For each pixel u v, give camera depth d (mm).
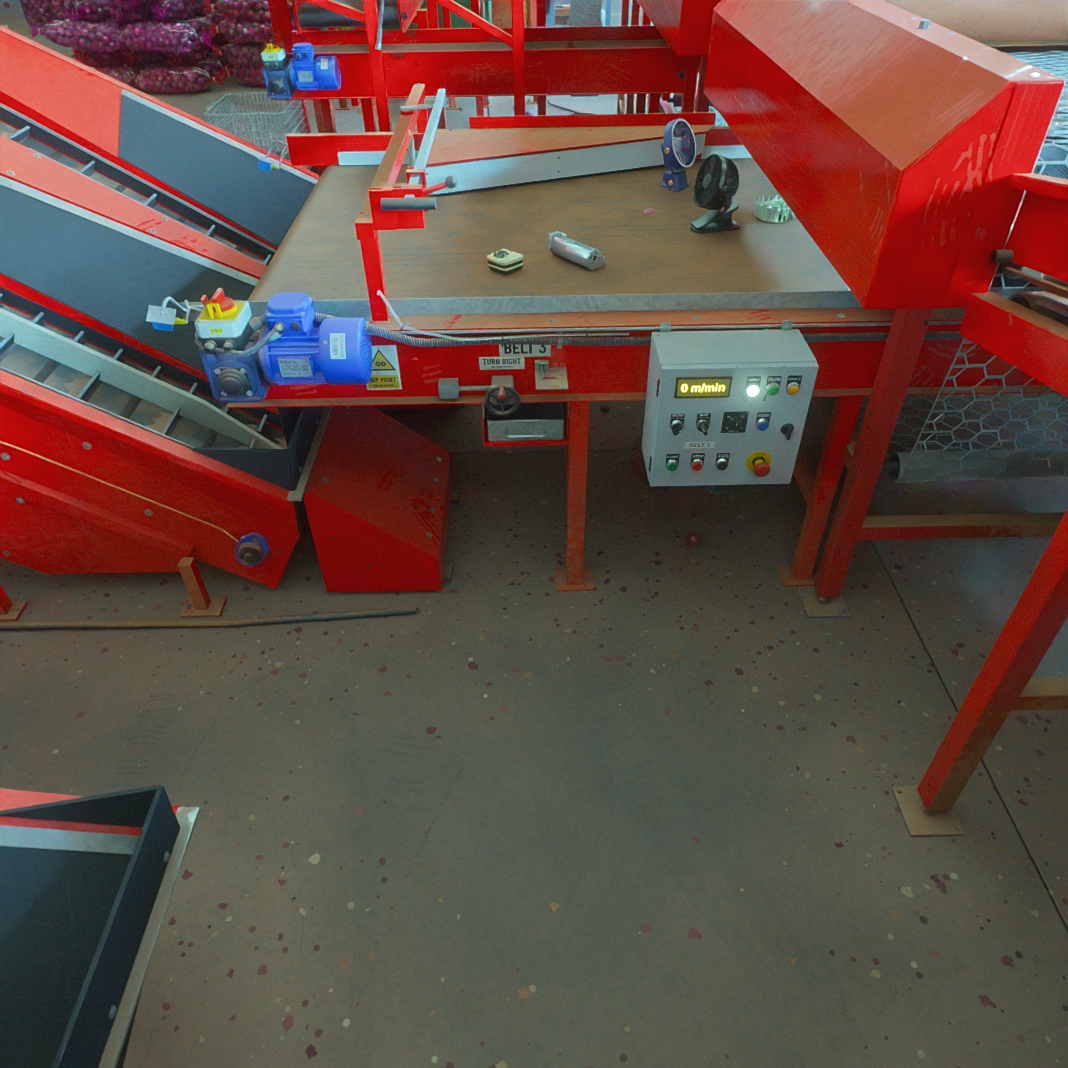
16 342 2372
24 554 2421
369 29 4037
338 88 4284
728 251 2341
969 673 2267
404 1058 1565
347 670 2301
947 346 2055
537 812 1958
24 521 2338
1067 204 1430
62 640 2401
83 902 1329
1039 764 2043
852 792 1989
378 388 2106
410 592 2538
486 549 2688
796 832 1911
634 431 3213
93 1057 1140
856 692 2221
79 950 1303
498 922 1760
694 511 2827
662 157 2915
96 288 2518
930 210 1568
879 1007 1624
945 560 2621
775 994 1644
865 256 1692
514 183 2785
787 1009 1623
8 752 2106
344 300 2006
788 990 1650
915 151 1524
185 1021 1619
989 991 1644
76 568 2462
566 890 1812
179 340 2603
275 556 2437
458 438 3190
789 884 1816
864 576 2569
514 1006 1633
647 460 2078
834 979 1664
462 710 2191
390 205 1770
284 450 2098
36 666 2326
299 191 3588
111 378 2455
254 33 7481
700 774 2032
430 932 1746
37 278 2434
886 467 2160
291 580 2586
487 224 2528
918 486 2920
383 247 2395
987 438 3147
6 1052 1213
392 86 4393
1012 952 1700
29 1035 1234
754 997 1640
